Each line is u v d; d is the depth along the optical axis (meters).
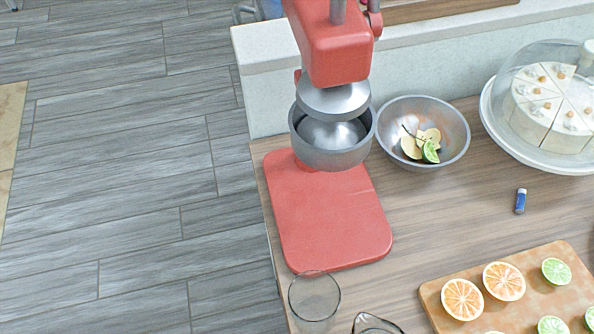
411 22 0.836
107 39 2.367
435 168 0.823
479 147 0.913
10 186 1.823
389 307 0.723
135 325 1.485
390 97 0.946
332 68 0.499
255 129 0.919
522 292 0.688
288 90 0.857
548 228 0.802
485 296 0.715
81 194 1.793
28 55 2.299
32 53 2.308
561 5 0.861
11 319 1.503
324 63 0.490
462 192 0.850
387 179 0.870
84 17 2.482
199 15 2.479
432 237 0.795
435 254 0.776
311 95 0.553
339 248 0.759
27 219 1.729
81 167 1.872
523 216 0.817
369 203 0.810
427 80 0.933
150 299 1.536
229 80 2.169
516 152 0.787
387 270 0.760
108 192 1.796
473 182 0.863
